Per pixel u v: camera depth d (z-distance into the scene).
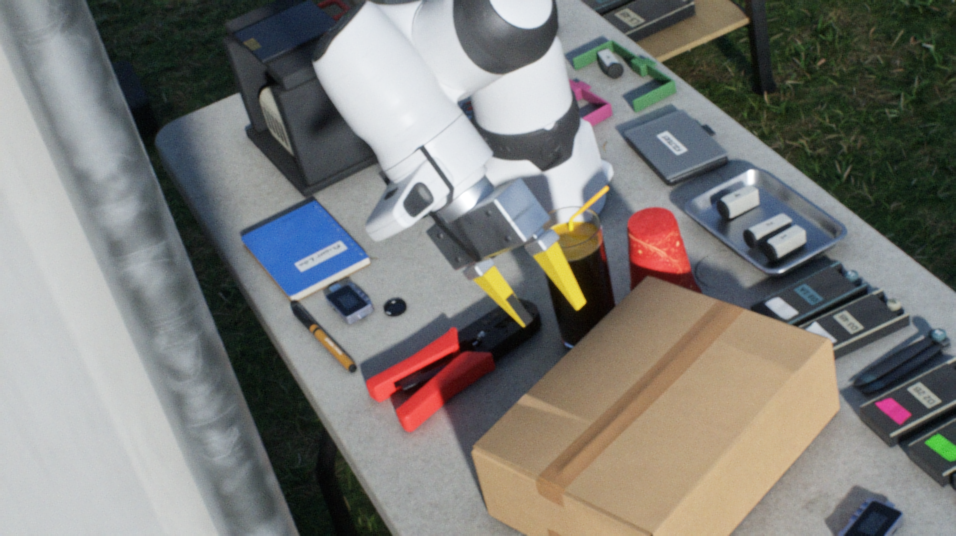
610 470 1.426
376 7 1.444
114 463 0.883
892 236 2.876
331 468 2.446
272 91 2.060
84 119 0.739
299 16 2.024
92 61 0.731
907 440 1.509
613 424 1.468
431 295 1.821
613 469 1.426
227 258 1.960
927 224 2.882
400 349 1.759
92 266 0.817
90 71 0.731
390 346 1.767
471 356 1.692
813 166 3.080
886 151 3.069
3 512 0.866
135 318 0.812
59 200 0.791
